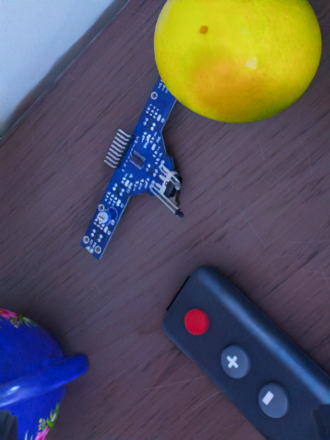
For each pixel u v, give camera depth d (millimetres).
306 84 405
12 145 547
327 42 444
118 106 507
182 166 483
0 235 547
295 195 447
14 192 544
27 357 472
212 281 452
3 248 545
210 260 470
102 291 505
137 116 500
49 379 422
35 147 537
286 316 445
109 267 503
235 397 438
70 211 520
